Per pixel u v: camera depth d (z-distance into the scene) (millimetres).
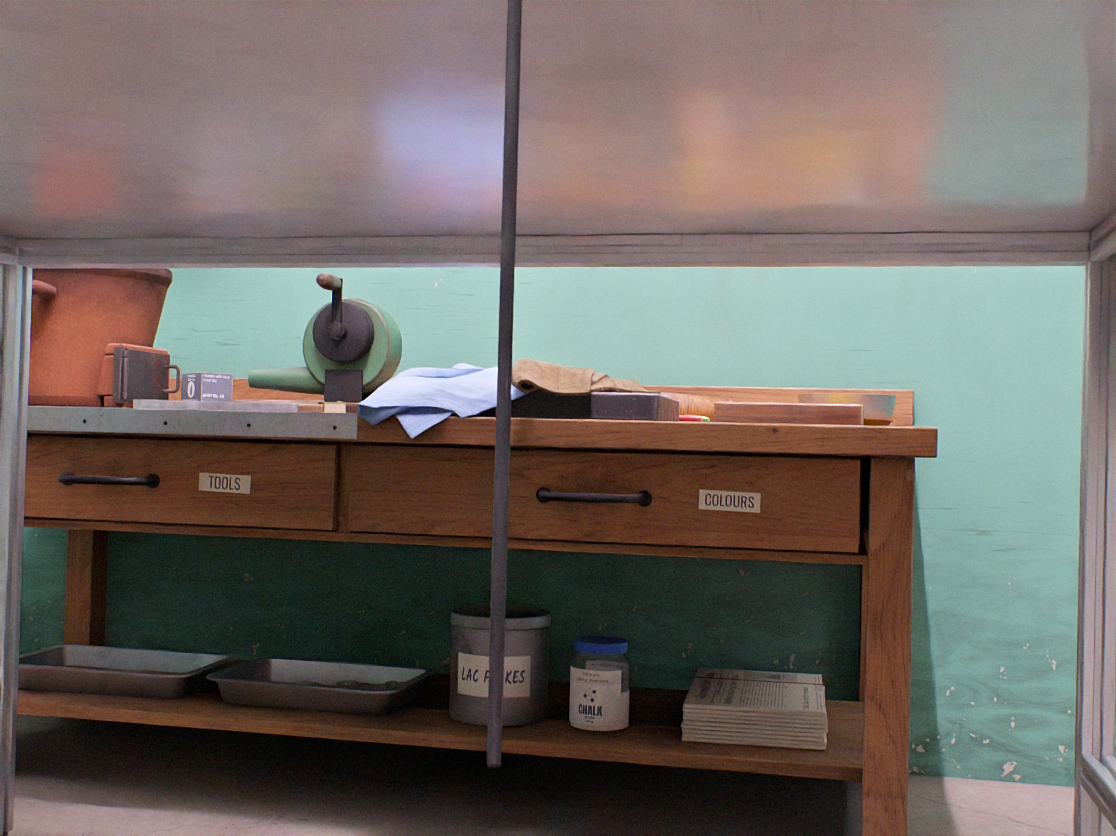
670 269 2185
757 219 1315
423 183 1175
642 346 2192
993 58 759
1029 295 2060
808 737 1685
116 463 1764
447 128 965
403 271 2287
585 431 1597
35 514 1789
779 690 1823
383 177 1153
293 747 2150
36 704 1845
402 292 2287
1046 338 2053
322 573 2307
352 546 2296
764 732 1696
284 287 2335
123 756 2060
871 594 1541
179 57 801
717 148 1006
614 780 1994
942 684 2074
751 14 693
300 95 883
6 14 726
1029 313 2059
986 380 2071
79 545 2325
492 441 1622
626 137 978
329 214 1353
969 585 2069
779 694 1793
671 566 2173
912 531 1533
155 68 826
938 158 1020
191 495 1739
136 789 1873
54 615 2420
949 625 2074
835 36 726
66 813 1746
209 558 2354
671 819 1794
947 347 2085
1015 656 2051
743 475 1581
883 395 1932
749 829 1757
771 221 1324
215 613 2349
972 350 2077
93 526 1783
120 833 1666
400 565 2276
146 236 1540
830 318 2126
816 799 1916
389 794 1882
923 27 707
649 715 1870
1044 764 2038
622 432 1587
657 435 1577
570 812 1815
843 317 2122
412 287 2283
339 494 1706
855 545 1550
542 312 2231
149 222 1436
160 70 831
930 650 2080
